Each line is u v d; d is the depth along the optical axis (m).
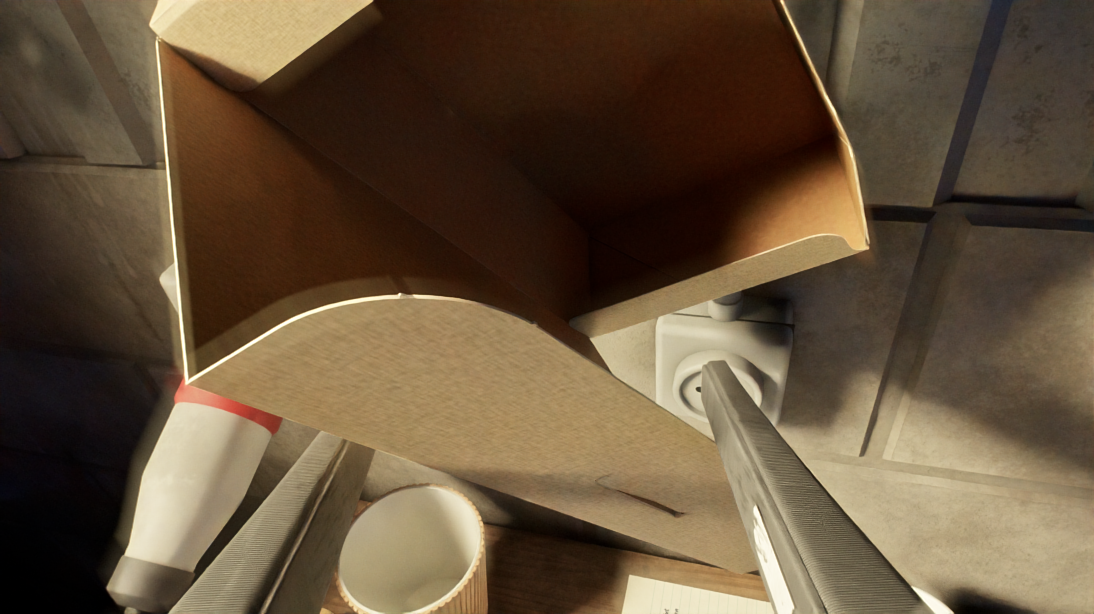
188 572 0.394
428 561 0.557
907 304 0.368
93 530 0.919
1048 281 0.336
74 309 0.579
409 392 0.098
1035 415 0.391
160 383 0.621
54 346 0.637
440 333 0.086
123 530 0.890
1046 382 0.374
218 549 0.845
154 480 0.396
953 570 0.499
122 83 0.416
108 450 0.744
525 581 0.565
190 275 0.106
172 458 0.399
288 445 0.633
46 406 0.714
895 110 0.302
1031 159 0.308
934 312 0.367
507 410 0.106
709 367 0.136
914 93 0.295
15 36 0.405
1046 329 0.353
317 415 0.100
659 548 0.583
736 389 0.126
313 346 0.085
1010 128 0.302
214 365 0.087
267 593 0.086
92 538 0.951
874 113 0.305
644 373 0.451
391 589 0.539
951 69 0.286
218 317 0.104
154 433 0.690
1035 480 0.423
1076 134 0.297
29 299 0.587
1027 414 0.392
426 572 0.562
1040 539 0.455
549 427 0.113
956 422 0.409
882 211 0.338
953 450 0.424
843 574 0.082
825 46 0.300
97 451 0.753
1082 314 0.343
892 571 0.082
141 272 0.522
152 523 0.388
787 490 0.098
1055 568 0.469
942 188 0.322
